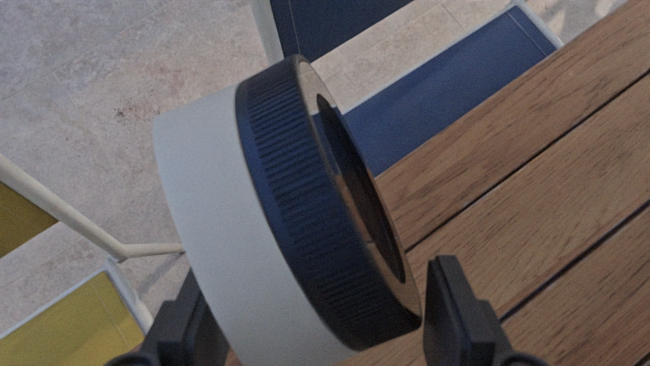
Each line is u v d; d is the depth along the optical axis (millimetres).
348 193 126
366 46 1378
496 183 505
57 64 1357
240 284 119
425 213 493
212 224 119
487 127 516
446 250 484
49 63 1357
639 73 533
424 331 155
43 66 1355
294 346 128
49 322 763
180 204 121
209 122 132
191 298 128
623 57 537
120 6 1403
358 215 126
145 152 1296
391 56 1371
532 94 526
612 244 487
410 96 861
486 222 491
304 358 133
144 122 1317
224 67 1359
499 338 126
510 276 478
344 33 713
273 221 119
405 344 462
